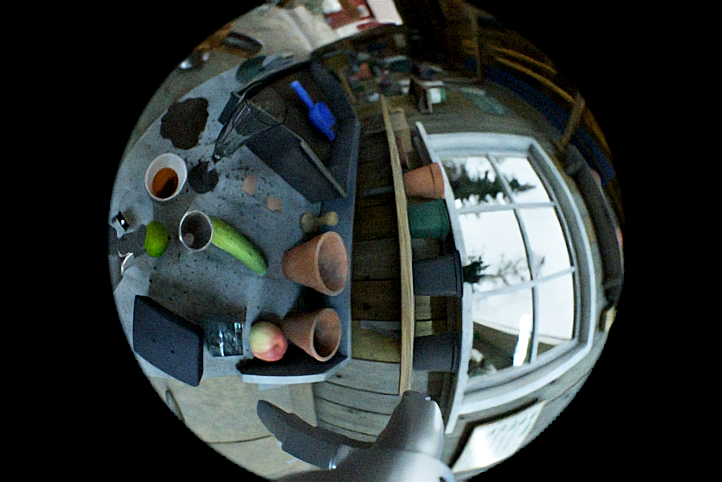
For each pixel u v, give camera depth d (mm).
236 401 125
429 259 265
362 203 552
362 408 295
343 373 363
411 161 551
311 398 318
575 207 216
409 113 691
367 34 1139
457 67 859
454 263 241
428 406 60
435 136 561
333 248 404
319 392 351
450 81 753
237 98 126
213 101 116
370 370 346
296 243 413
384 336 374
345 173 495
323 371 249
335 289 348
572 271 219
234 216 233
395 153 350
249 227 269
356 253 492
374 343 374
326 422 288
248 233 266
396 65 1033
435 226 286
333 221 422
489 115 511
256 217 288
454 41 673
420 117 648
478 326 2249
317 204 531
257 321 248
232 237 195
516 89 369
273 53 706
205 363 101
